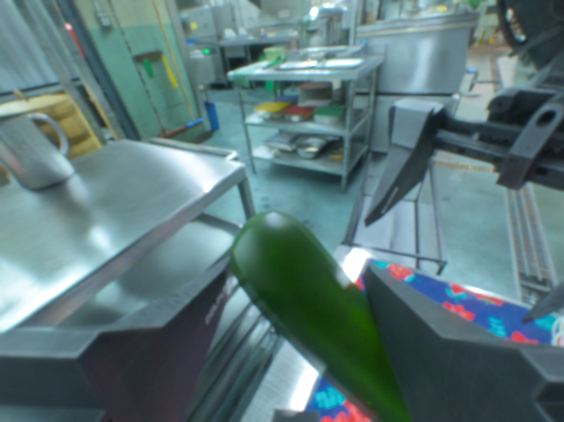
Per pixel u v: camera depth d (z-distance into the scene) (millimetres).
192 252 580
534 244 1421
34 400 54
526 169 130
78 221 383
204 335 97
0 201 462
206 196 419
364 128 2142
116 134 708
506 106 133
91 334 51
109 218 381
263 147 2314
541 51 156
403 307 84
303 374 363
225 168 475
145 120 2474
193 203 399
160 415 74
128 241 332
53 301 269
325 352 100
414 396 81
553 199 1629
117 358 57
